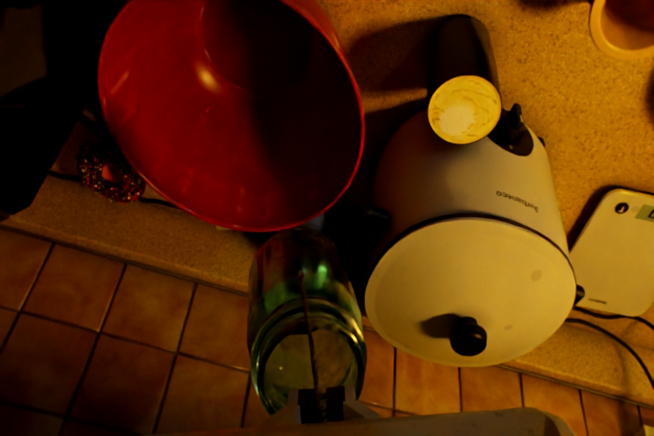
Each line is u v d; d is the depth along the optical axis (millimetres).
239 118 747
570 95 704
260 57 710
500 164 640
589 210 820
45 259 836
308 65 710
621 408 951
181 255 870
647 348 1013
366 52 696
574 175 783
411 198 638
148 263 863
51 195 871
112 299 827
